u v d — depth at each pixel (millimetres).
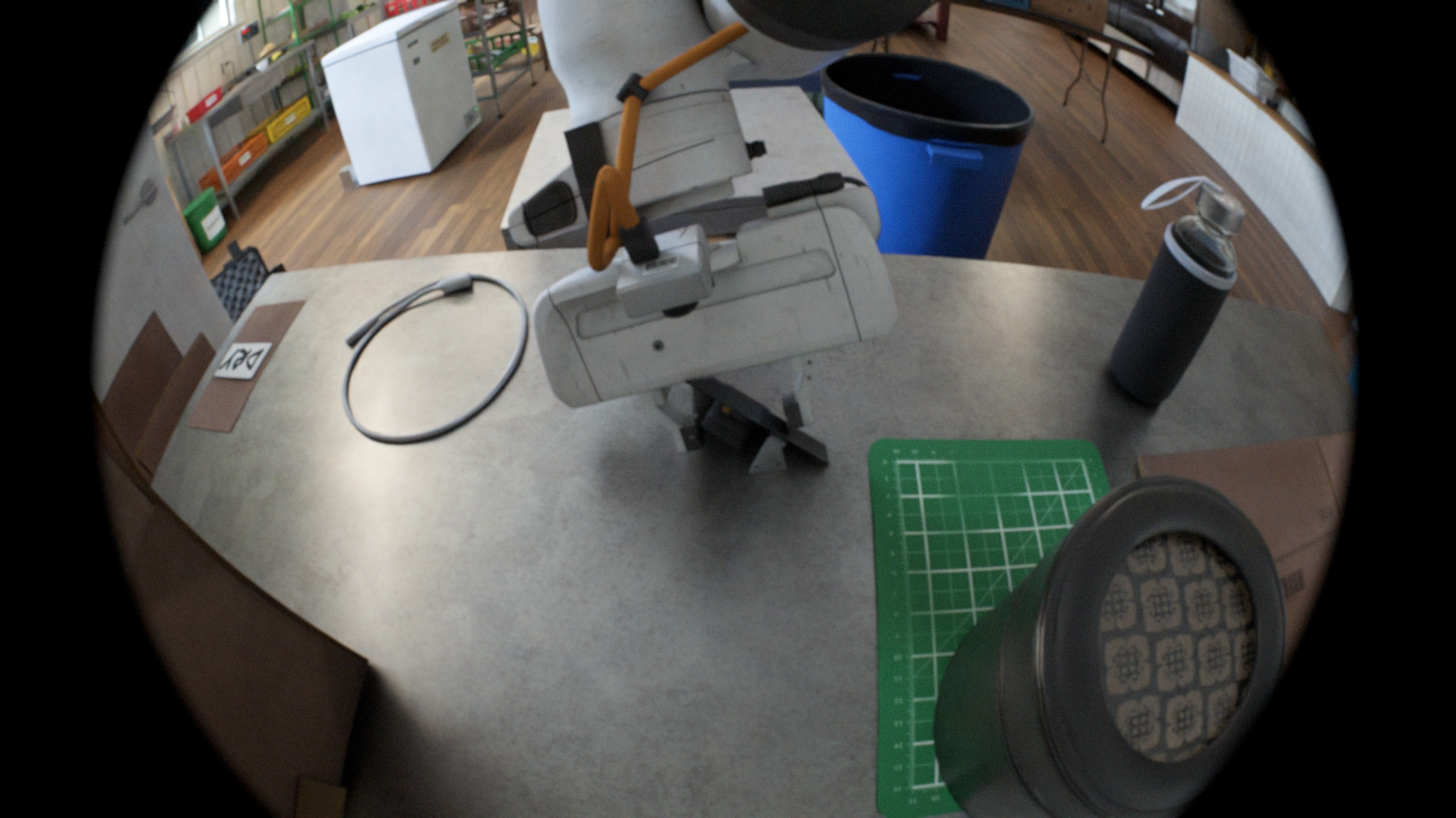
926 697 250
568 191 270
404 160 2424
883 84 1448
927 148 1089
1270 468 303
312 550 313
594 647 282
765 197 292
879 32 191
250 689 153
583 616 294
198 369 700
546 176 735
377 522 332
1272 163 2134
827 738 244
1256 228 2199
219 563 160
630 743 245
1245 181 2539
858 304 297
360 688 242
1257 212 2364
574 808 218
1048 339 424
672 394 401
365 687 252
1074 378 395
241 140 2953
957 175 1134
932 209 1216
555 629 288
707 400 396
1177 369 331
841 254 288
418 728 240
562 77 260
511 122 2880
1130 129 2953
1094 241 1939
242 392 420
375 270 534
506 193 2277
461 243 2035
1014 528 313
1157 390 351
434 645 277
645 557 319
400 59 2001
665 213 274
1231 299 463
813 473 353
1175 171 2555
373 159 2407
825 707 255
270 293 533
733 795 225
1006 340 425
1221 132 2701
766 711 256
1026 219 2026
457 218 2173
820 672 269
